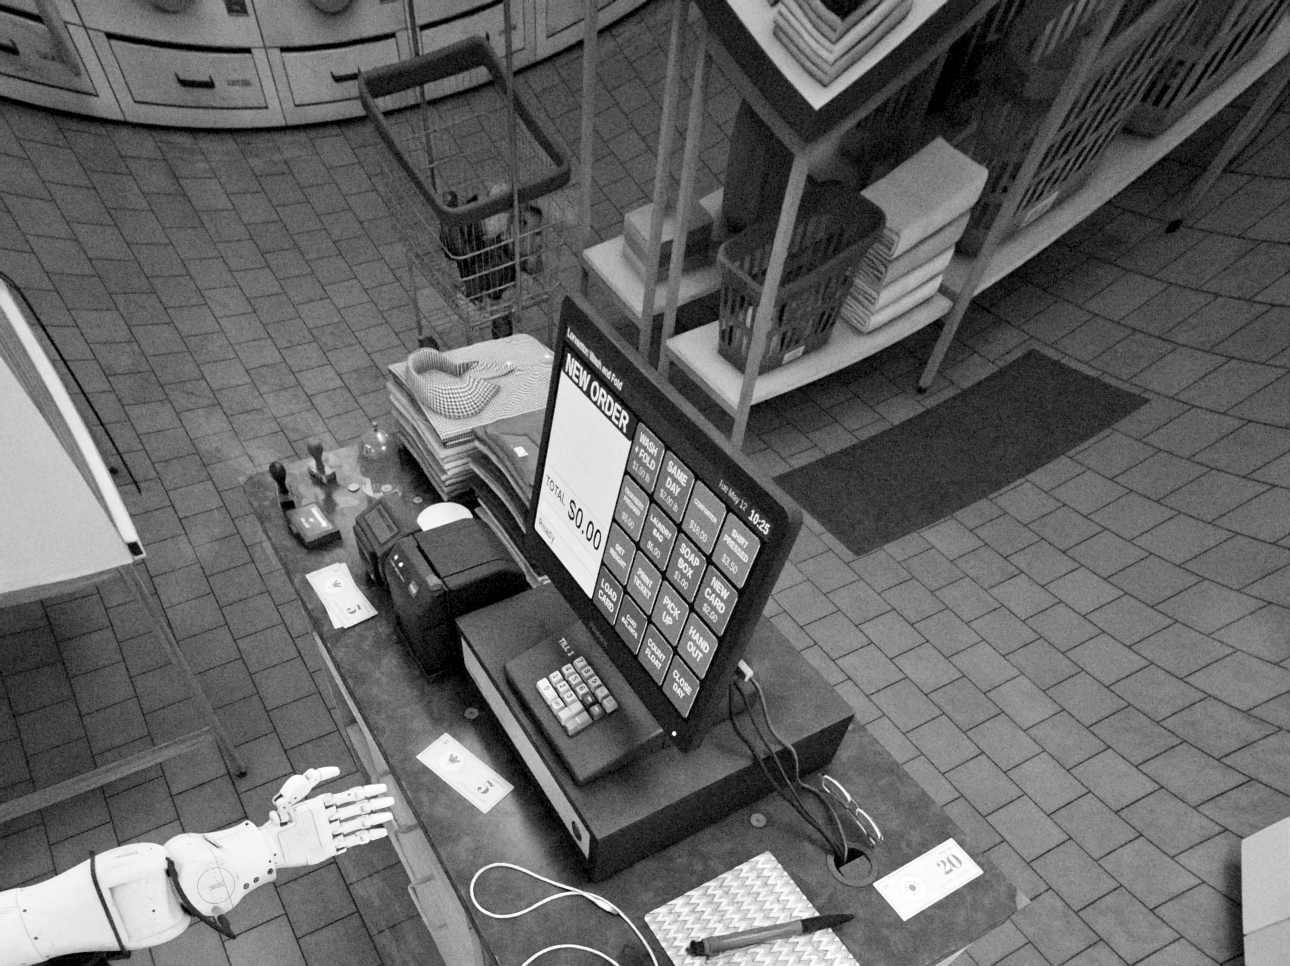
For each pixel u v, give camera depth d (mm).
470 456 1284
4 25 4070
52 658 2702
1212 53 3451
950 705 2626
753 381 2960
